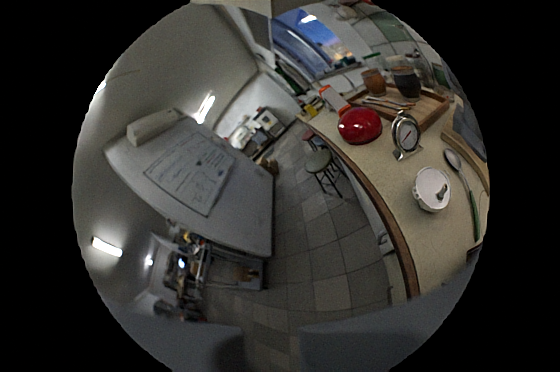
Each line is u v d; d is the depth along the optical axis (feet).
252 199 5.326
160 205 1.953
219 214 3.577
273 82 9.553
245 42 2.146
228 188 4.528
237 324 2.746
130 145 1.158
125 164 1.001
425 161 0.194
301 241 3.867
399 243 0.214
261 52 3.013
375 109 0.485
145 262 4.663
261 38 1.343
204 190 3.510
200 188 3.405
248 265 4.429
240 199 4.745
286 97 11.129
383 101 0.480
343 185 3.756
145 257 4.846
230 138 14.164
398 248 0.211
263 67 6.087
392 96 0.398
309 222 4.092
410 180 0.257
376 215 0.952
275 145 13.160
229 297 4.521
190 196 2.945
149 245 6.190
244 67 5.643
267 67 5.466
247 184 5.622
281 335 1.611
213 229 3.097
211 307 4.986
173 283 8.268
